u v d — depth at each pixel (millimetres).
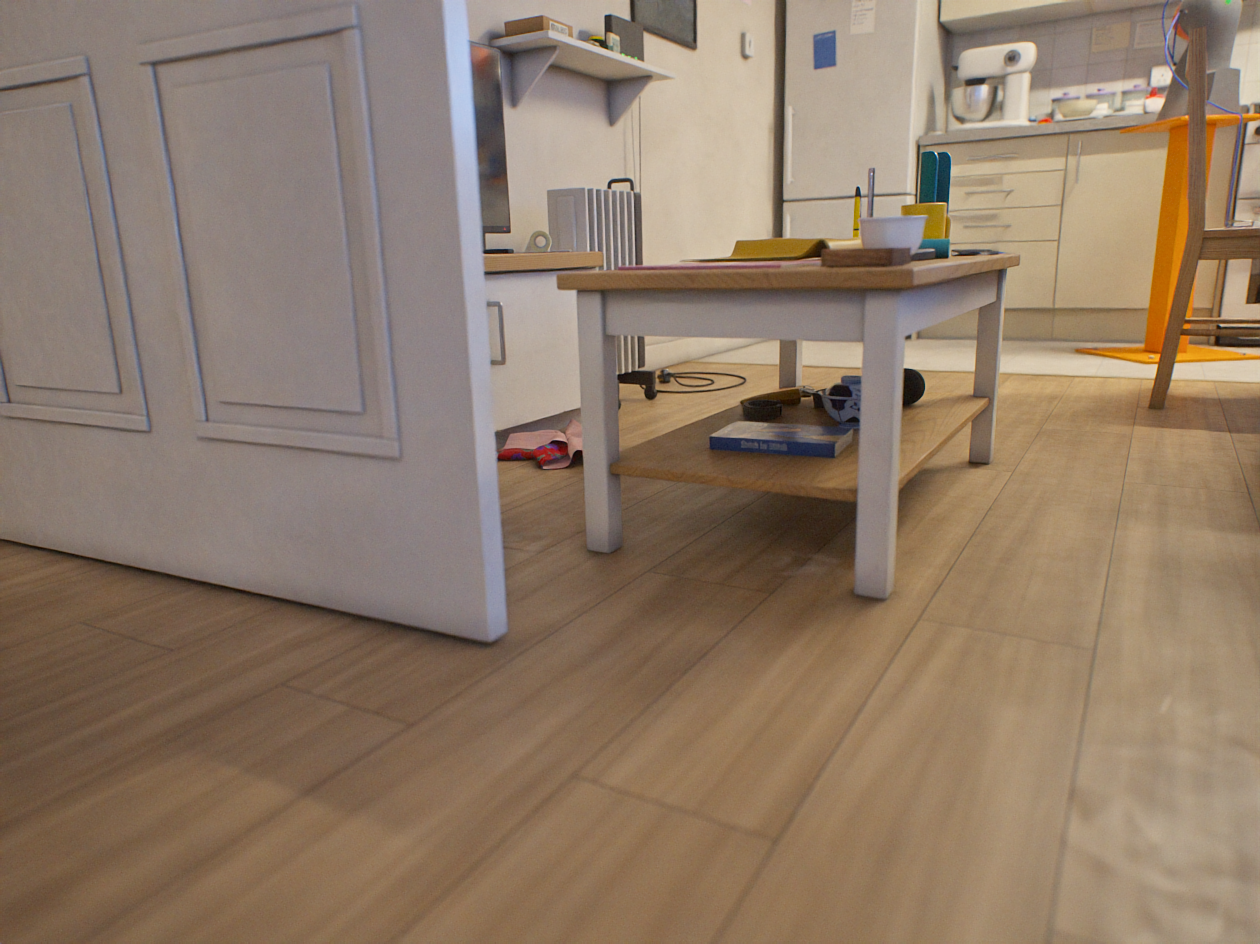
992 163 3914
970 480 1720
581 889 646
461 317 954
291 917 629
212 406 1177
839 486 1169
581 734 852
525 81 2546
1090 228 3784
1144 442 1996
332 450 1084
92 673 1013
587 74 2879
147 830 731
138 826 736
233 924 625
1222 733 829
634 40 2927
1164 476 1710
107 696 958
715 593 1190
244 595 1234
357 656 1034
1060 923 605
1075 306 3875
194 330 1159
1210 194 3559
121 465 1300
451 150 913
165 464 1251
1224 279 3589
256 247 1068
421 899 642
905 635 1048
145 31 1079
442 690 946
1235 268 3497
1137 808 723
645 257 3328
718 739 837
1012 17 4088
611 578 1256
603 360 1288
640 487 1736
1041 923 605
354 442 1063
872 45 3950
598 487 1338
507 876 662
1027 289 3953
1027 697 900
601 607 1154
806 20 4065
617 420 1338
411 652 1039
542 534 1462
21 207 1264
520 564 1323
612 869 666
